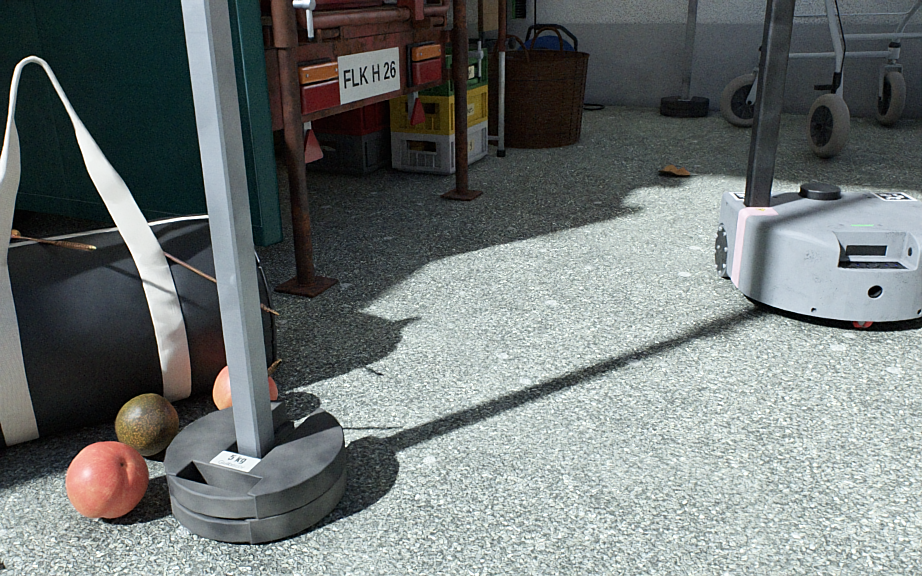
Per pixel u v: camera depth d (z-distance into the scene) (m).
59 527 0.861
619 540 0.823
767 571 0.776
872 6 3.112
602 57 3.614
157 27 1.424
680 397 1.100
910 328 1.299
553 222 1.909
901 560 0.786
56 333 0.954
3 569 0.800
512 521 0.855
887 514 0.854
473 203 2.087
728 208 1.480
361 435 1.024
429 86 1.986
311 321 1.376
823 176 2.289
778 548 0.806
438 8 1.893
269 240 1.464
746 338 1.275
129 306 0.996
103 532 0.852
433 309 1.415
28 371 0.942
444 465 0.957
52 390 0.964
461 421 1.052
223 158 0.761
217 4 0.723
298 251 1.491
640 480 0.920
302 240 1.483
